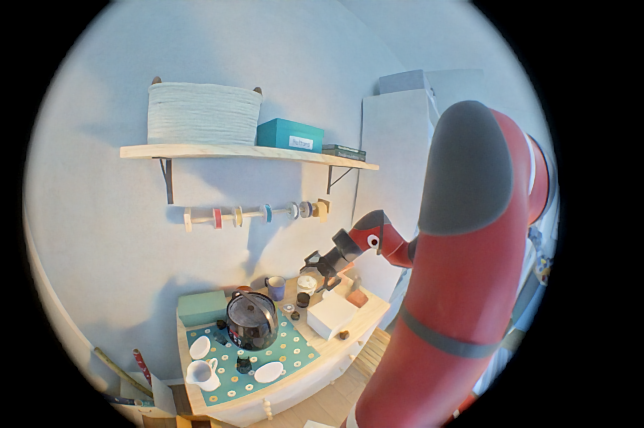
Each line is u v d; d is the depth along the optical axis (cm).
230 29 38.9
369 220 44.1
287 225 75.5
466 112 6.3
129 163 35.7
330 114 74.3
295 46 54.8
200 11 29.3
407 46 80.8
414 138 62.1
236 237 63.1
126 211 37.8
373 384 7.6
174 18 25.6
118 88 25.7
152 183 41.8
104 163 30.0
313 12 52.1
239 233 63.4
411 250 31.8
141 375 36.0
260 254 71.1
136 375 33.8
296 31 52.3
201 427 27.7
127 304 39.4
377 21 65.5
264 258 72.7
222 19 35.4
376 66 87.5
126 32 17.2
